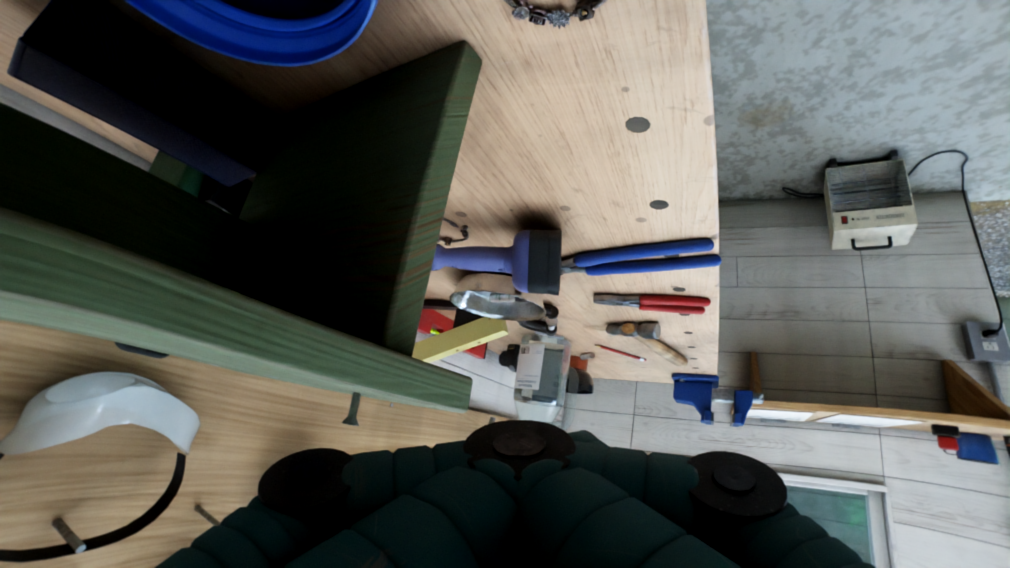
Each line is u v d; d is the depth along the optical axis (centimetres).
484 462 7.0
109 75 27.4
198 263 27.0
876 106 129.8
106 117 30.6
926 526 129.2
